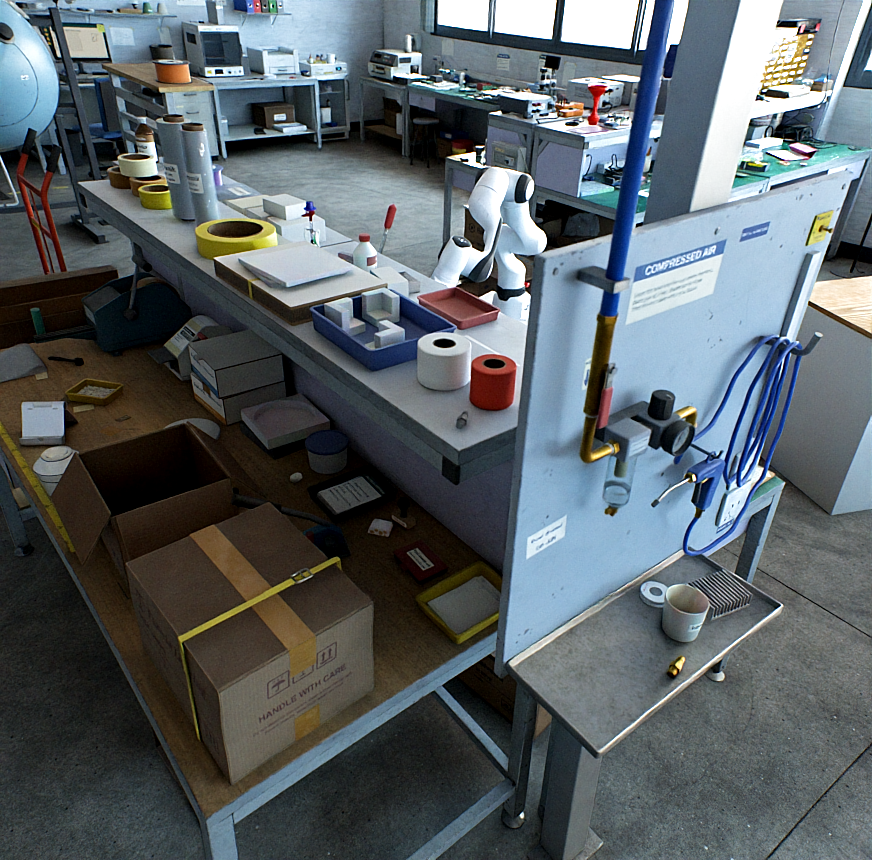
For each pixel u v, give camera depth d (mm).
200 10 8152
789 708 2373
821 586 2833
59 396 2279
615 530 1303
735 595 1397
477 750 2195
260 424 2094
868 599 2790
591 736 1164
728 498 1530
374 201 7104
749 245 1160
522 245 2982
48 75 5332
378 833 1993
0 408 2211
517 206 2849
